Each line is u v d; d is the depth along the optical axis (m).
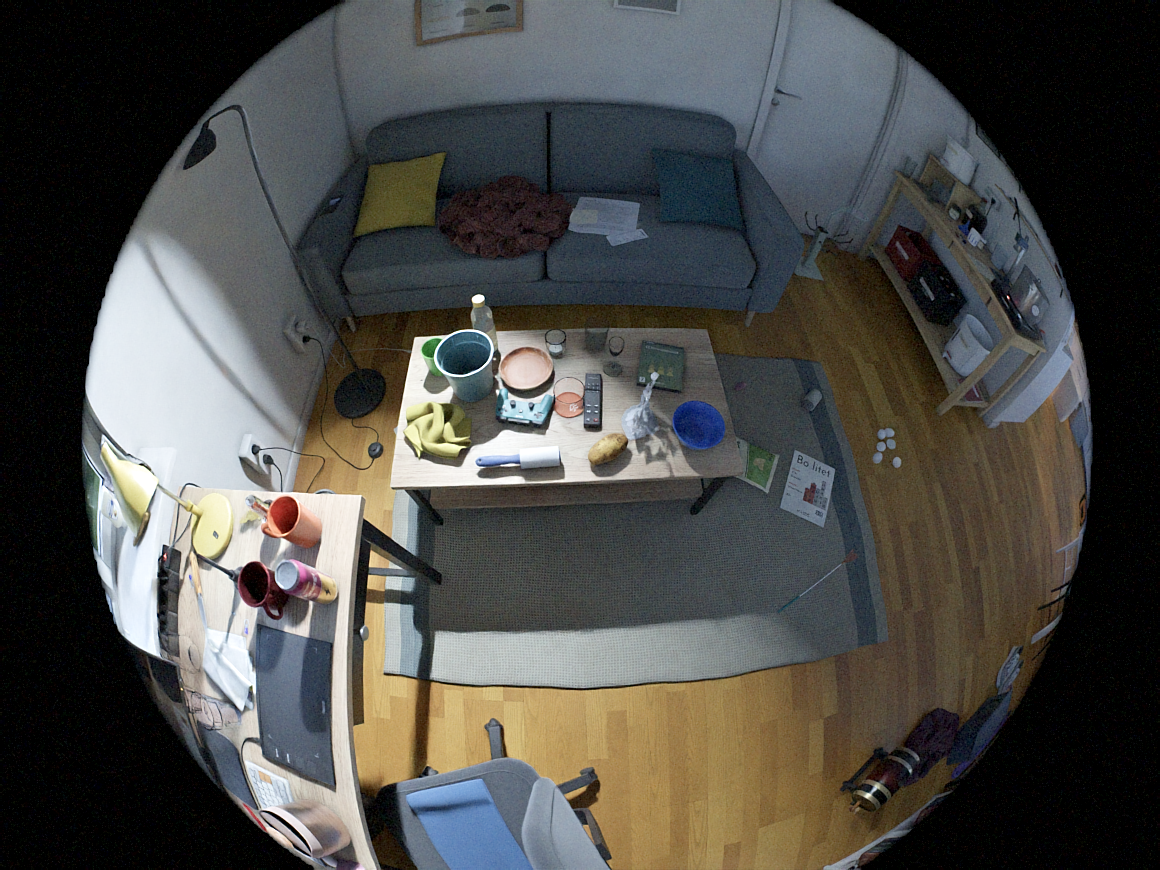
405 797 0.700
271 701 0.552
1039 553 1.440
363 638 0.708
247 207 1.013
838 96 1.477
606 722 1.207
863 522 1.545
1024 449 1.793
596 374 1.274
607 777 1.114
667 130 1.560
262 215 1.124
